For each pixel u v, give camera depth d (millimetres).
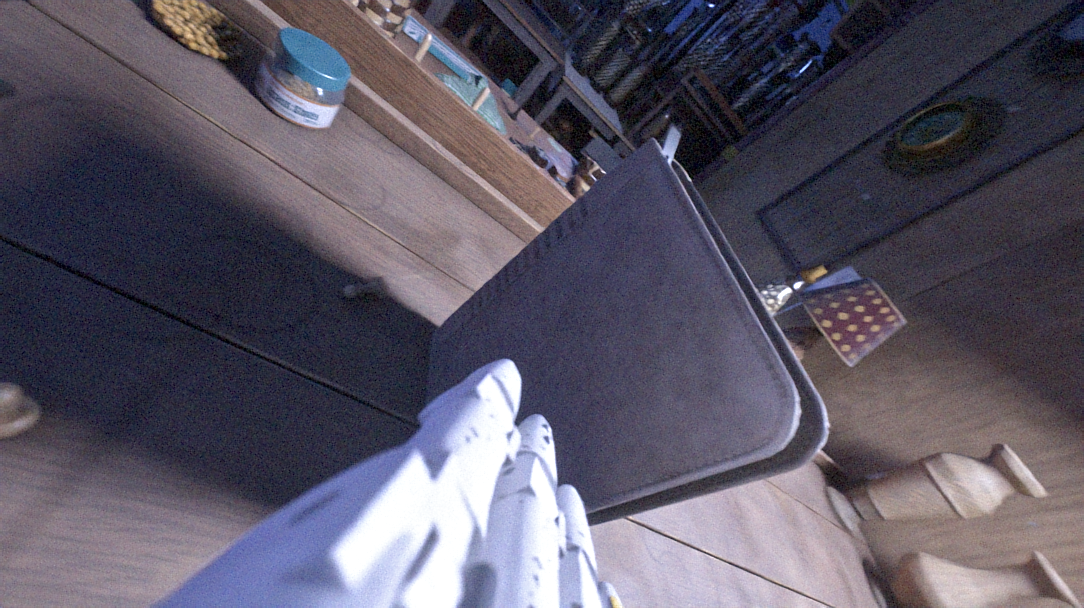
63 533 158
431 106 549
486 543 57
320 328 281
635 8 2045
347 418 260
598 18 2516
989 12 1361
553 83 2058
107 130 255
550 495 76
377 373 293
